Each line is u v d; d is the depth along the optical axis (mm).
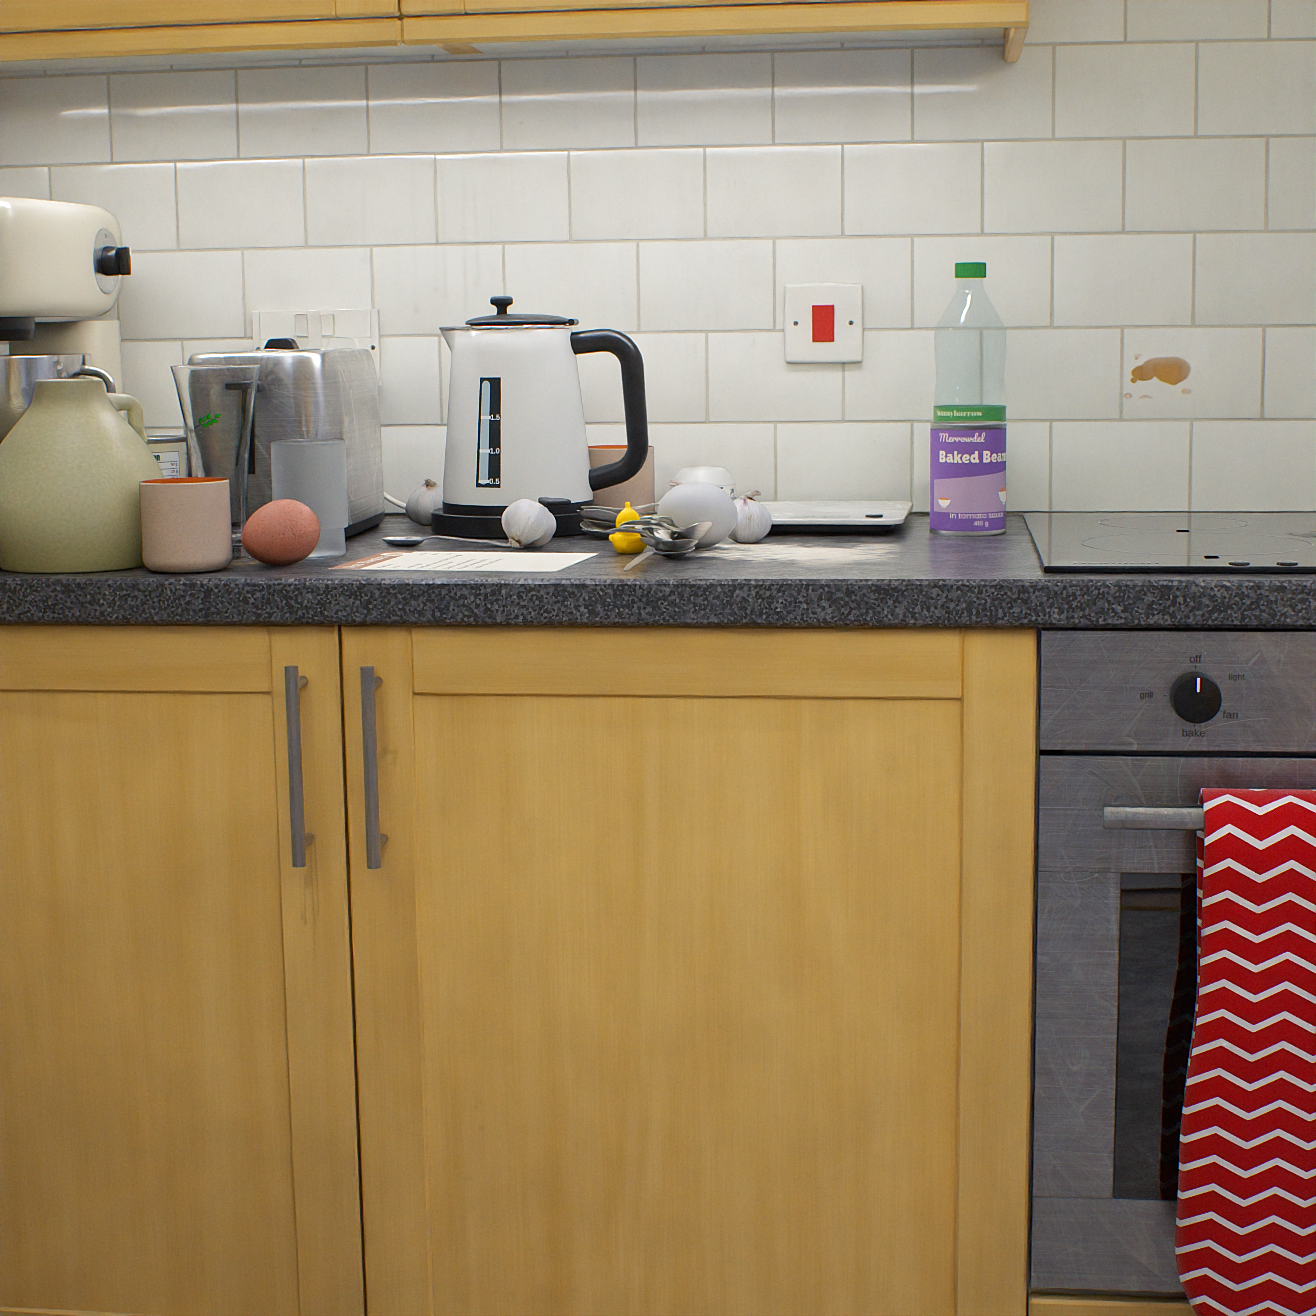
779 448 2446
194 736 1964
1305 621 1799
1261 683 1831
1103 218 2364
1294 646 1823
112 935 2003
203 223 2492
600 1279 1992
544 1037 1964
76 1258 2057
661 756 1912
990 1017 1903
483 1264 2004
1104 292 2376
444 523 2256
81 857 1996
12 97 2499
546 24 2105
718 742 1903
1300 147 2327
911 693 1870
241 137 2472
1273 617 1802
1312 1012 1782
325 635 1929
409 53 2415
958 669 1862
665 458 2464
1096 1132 1906
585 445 2282
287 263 2487
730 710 1898
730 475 2402
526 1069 1971
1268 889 1771
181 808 1976
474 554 2075
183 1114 2021
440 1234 2005
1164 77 2334
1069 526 2211
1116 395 2390
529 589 1879
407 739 1934
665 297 2438
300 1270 2023
